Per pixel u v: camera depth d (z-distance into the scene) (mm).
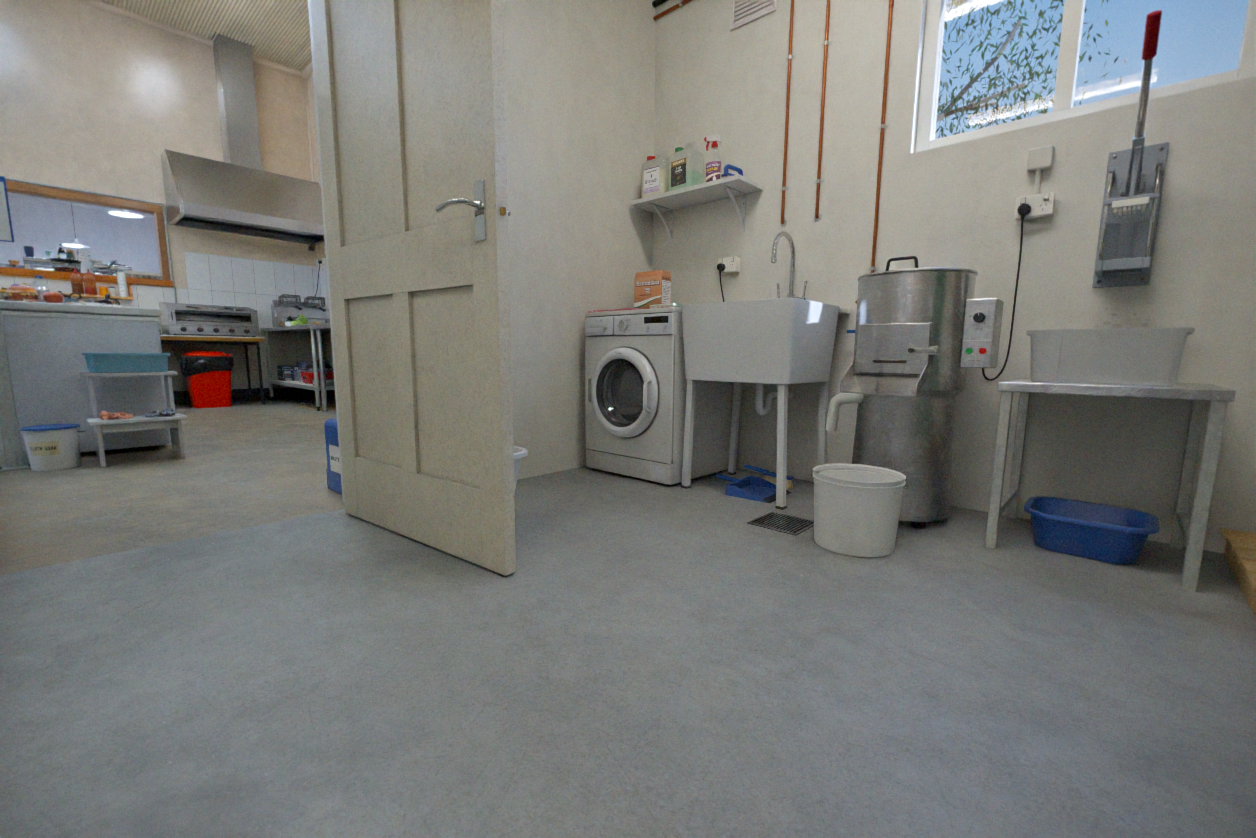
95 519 1989
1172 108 1749
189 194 5494
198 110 6014
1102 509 1856
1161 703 993
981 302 1841
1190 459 1768
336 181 1851
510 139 2462
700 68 2916
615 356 2637
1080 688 1035
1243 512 1730
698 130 2963
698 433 2673
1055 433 2035
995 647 1178
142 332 3230
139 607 1317
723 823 728
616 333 2675
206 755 840
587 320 2807
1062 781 807
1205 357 1753
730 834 712
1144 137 1699
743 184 2645
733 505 2268
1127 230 1838
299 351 6992
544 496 2377
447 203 1384
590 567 1594
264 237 6548
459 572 1547
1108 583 1521
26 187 5135
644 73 3059
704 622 1274
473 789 780
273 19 5616
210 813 735
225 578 1489
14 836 697
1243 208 1668
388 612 1306
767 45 2649
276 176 6359
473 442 1554
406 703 969
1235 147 1666
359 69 1712
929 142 2275
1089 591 1467
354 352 1930
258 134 6230
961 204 2167
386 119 1625
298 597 1380
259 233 6541
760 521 2040
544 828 717
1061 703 989
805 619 1294
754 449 2921
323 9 1780
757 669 1086
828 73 2467
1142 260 1718
